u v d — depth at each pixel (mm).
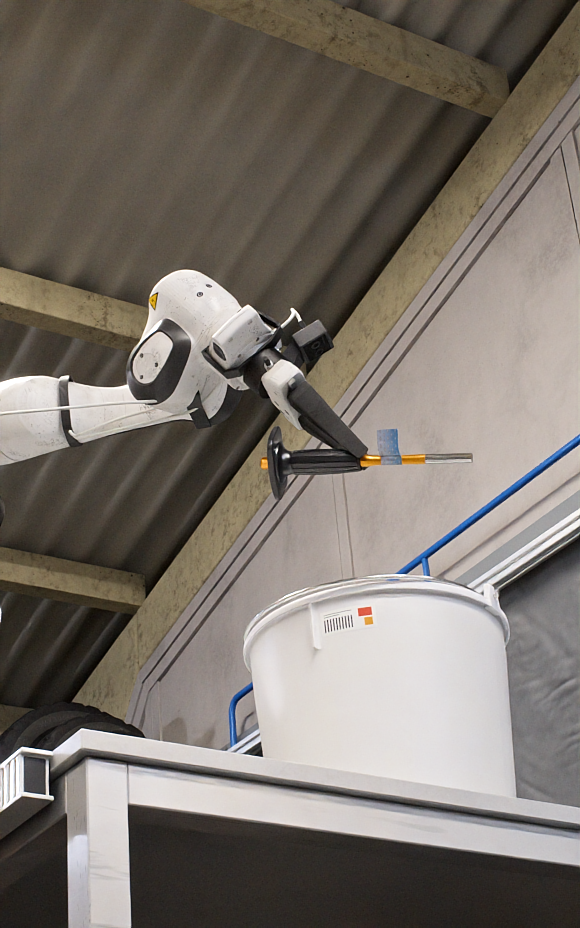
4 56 4902
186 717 6058
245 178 5370
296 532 5687
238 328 2220
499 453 4838
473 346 5054
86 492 6216
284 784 1624
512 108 5095
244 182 5388
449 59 5074
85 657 6900
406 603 1966
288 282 5724
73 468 6155
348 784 1652
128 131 5173
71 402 2439
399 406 5322
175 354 2292
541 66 5014
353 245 5668
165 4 4854
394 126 5350
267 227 5539
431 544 5023
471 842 1713
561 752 2990
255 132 5228
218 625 6003
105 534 6434
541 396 4730
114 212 5337
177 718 6113
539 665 3088
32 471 6112
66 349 5716
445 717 1916
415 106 5300
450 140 5403
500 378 4908
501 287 4998
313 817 1625
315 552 5559
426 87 5051
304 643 1972
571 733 2976
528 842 1753
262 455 5936
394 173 5442
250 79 5090
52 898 1855
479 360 5014
